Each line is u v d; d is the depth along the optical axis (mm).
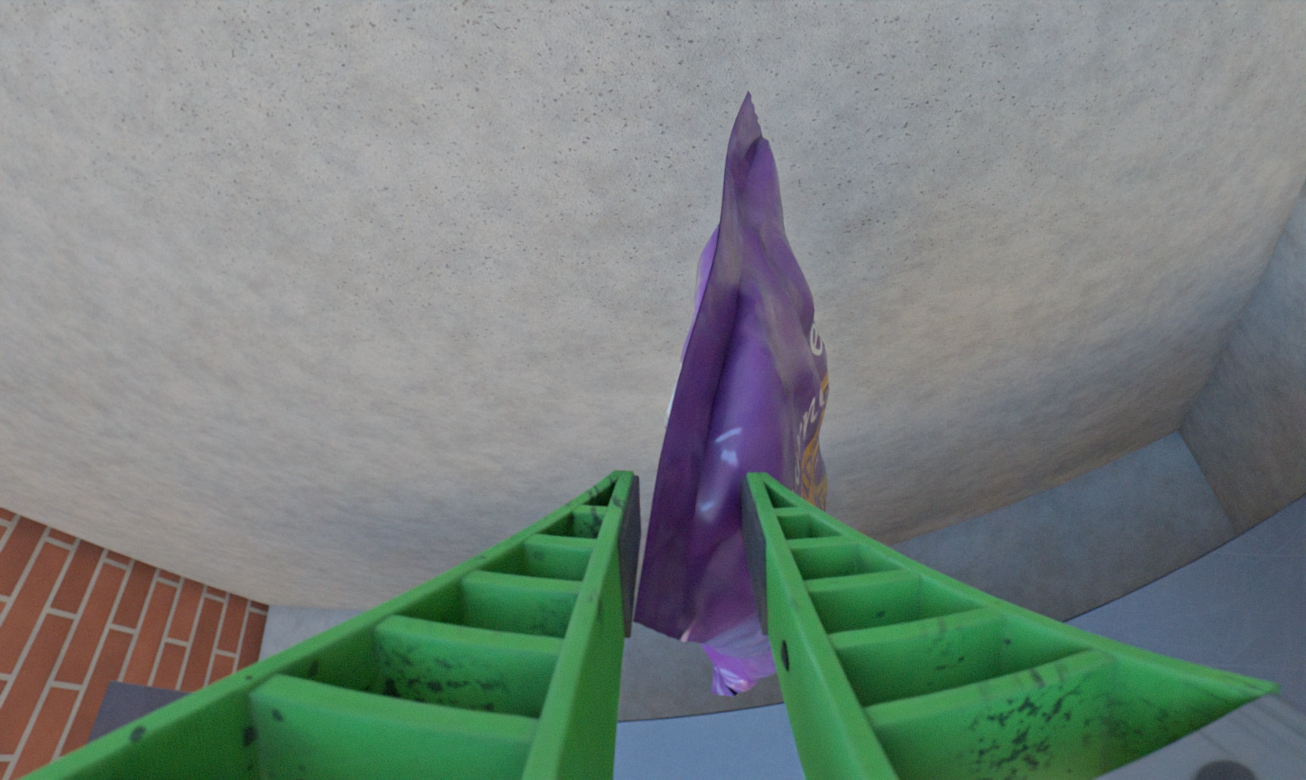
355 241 283
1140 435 941
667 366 424
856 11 295
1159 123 412
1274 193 538
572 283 348
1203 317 671
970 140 367
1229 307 683
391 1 222
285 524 490
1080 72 360
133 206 215
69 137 177
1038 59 345
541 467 485
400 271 305
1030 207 423
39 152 170
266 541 521
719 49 286
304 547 547
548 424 439
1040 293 501
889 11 300
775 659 64
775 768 220
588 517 75
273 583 656
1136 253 512
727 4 274
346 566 612
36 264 198
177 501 414
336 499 463
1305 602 241
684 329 402
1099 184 432
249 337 298
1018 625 51
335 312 308
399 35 231
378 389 363
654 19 267
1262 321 674
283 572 616
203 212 237
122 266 230
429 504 500
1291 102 455
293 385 338
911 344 492
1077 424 772
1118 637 259
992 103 354
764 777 216
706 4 271
